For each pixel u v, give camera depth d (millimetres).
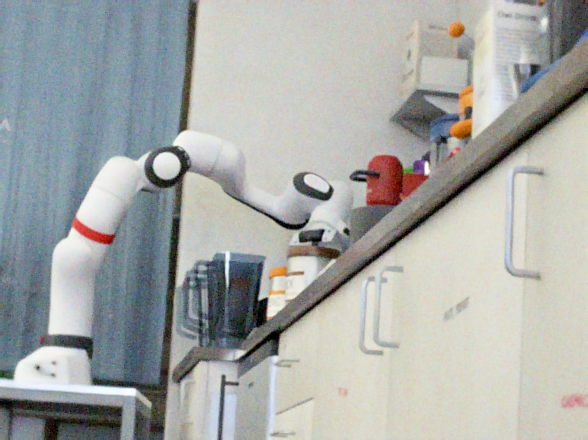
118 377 4342
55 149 4449
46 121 4461
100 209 3964
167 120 4521
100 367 4352
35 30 4507
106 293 4390
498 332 1590
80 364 3893
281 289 3459
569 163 1408
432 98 4233
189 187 4437
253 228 4443
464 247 1759
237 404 3665
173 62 4551
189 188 4436
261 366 3300
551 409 1393
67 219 4406
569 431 1337
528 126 1514
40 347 3939
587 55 1318
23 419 5926
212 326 4373
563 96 1406
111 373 4346
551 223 1446
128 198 4002
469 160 1691
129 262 4409
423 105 4345
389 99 4575
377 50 4598
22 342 4330
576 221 1374
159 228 4464
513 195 1479
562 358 1377
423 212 1938
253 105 4510
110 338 4366
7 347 4332
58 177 4433
